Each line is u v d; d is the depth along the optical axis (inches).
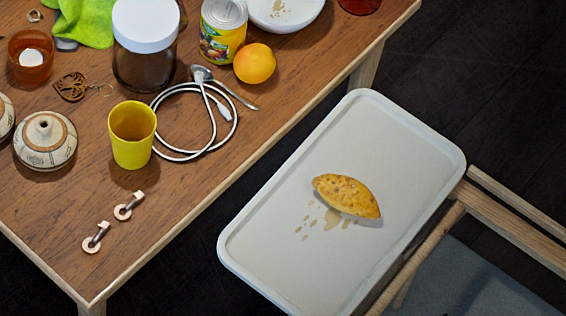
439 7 125.26
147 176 81.25
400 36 123.21
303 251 78.86
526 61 121.79
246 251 78.81
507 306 84.36
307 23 85.67
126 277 77.69
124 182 80.97
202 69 85.67
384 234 79.59
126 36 80.07
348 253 78.81
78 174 81.23
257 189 113.55
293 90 85.10
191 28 87.80
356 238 79.41
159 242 78.70
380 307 77.43
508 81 120.46
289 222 79.99
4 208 79.75
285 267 78.22
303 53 86.79
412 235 79.04
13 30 87.44
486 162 115.41
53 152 79.76
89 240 78.34
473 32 123.63
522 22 124.41
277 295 76.65
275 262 78.41
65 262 77.74
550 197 113.40
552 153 116.04
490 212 80.97
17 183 80.78
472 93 119.63
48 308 106.73
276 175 81.35
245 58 83.63
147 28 80.44
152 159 81.95
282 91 85.04
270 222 79.97
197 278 108.56
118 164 81.61
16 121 83.36
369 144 83.28
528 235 80.05
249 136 83.04
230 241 79.15
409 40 122.96
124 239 78.70
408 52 122.17
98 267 77.60
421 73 120.83
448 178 81.88
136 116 80.88
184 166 81.70
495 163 115.36
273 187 81.12
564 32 123.82
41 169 80.19
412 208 80.65
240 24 83.22
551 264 79.09
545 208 112.76
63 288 77.38
